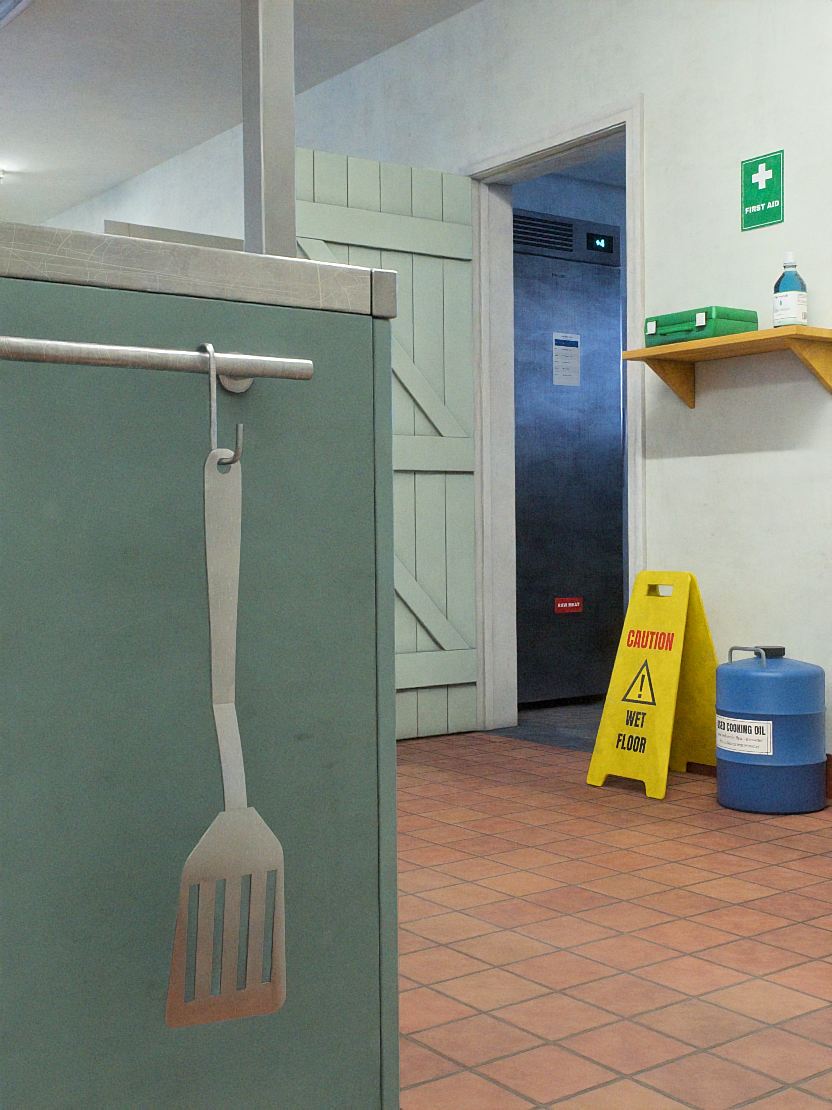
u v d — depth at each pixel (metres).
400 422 4.680
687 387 4.005
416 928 2.515
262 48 0.832
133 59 5.354
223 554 0.725
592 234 5.585
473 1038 1.976
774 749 3.455
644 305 4.187
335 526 0.833
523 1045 1.948
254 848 0.728
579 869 2.932
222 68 5.464
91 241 0.738
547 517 5.444
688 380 4.008
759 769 3.467
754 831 3.279
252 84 0.839
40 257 0.721
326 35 5.110
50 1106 0.728
